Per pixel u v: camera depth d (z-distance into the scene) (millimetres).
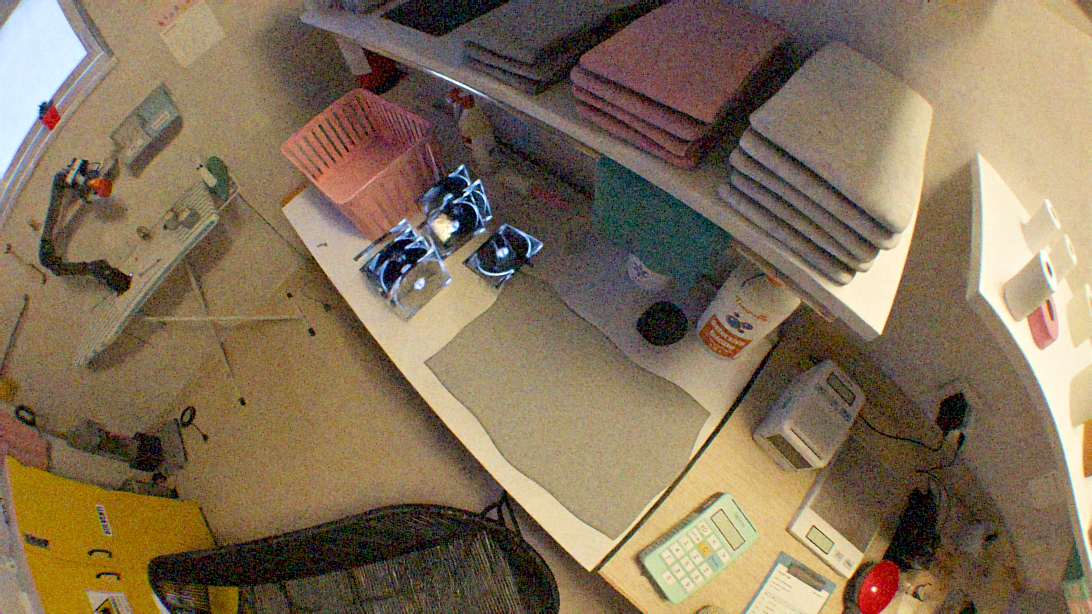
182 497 1567
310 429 1672
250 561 760
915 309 418
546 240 871
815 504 523
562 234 872
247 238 1671
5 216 554
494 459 679
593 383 713
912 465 518
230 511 1519
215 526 1485
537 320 785
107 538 796
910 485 501
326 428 1666
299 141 942
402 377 1732
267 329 1962
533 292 812
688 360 707
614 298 786
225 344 1898
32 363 888
